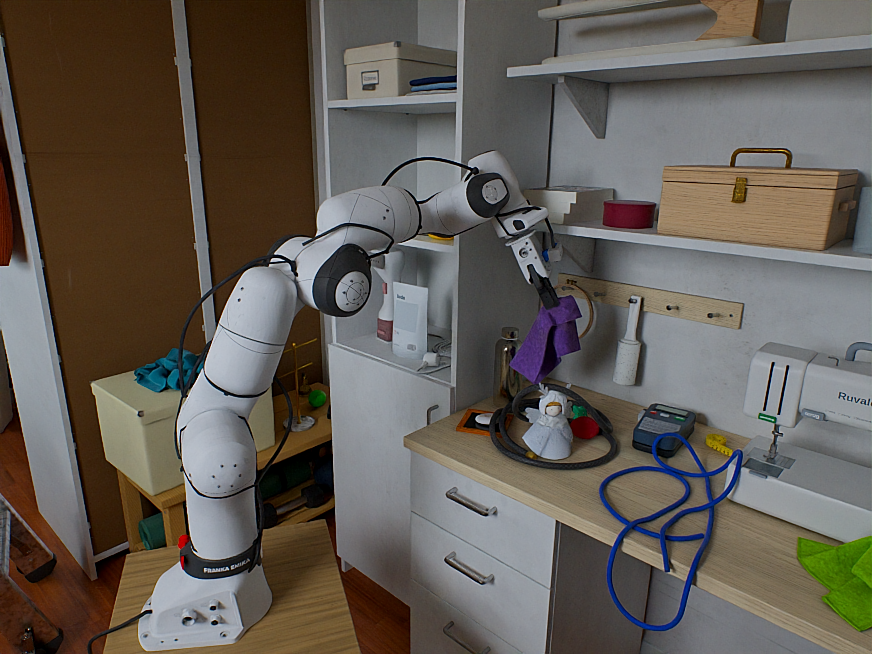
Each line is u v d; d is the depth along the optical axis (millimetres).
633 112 1449
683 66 1163
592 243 1573
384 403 1700
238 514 1001
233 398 1008
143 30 1800
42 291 1735
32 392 2043
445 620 1452
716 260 1389
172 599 1012
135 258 1917
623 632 1589
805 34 994
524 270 1301
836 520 1030
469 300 1489
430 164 1889
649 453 1337
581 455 1324
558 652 1294
